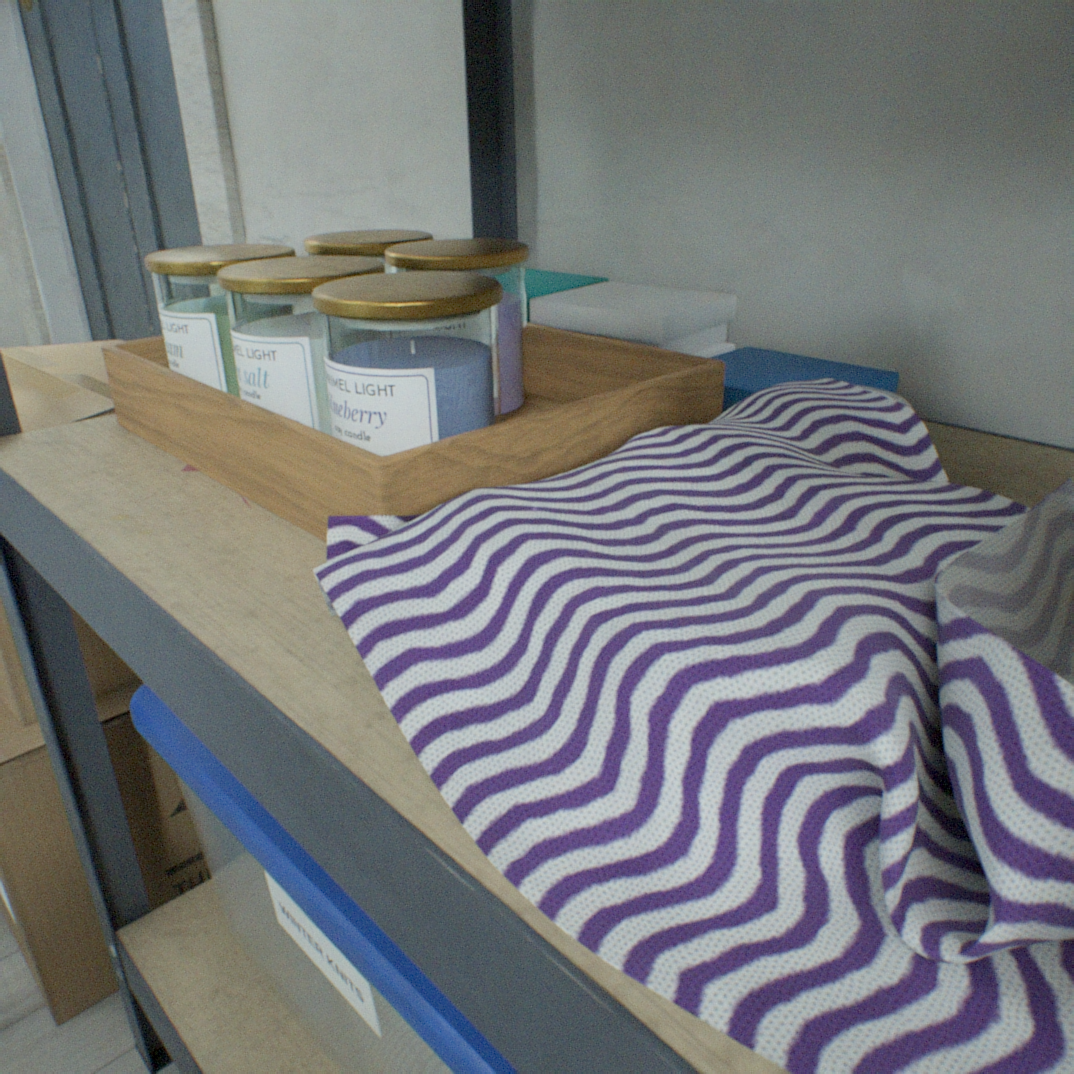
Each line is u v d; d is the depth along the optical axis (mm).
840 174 554
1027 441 498
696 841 218
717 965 192
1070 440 502
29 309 1920
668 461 347
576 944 199
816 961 193
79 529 415
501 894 213
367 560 292
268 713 282
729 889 211
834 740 205
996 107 481
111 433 548
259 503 434
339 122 924
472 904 215
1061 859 171
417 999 393
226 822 513
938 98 500
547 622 255
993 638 202
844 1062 172
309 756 267
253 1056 605
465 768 242
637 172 666
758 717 209
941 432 517
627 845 219
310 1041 614
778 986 187
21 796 709
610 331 560
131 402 529
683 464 343
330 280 425
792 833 219
